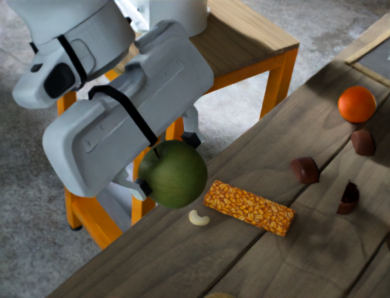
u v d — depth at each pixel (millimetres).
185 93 611
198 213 766
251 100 2288
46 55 524
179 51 602
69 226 1714
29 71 534
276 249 736
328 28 2805
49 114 2081
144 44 590
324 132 925
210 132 2115
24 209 1739
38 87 494
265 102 1322
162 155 624
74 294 649
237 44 1173
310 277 709
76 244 1668
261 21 1257
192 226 748
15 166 1868
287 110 955
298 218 780
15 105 2096
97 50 517
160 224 744
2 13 2566
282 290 690
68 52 500
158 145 631
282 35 1223
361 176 858
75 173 534
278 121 931
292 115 947
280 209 770
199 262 707
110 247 706
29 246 1639
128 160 574
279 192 813
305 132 919
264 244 740
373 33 1192
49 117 2069
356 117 919
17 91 525
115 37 525
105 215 1574
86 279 667
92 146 550
